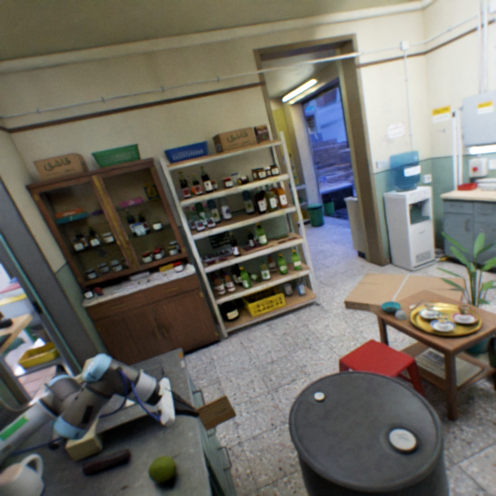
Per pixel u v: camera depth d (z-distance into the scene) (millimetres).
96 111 2404
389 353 1684
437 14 2823
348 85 3073
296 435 1013
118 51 2283
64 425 570
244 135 2522
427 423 946
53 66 2251
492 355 1760
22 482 795
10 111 2251
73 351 2252
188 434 915
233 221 2732
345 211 6760
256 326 3014
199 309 2676
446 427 1618
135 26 2089
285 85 5158
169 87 2483
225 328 2892
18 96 2240
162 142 2600
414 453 881
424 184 3499
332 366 2244
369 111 3062
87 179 2288
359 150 3269
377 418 1001
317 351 2444
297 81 5070
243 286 2945
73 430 571
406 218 3138
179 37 2369
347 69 3007
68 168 2244
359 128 3148
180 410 687
